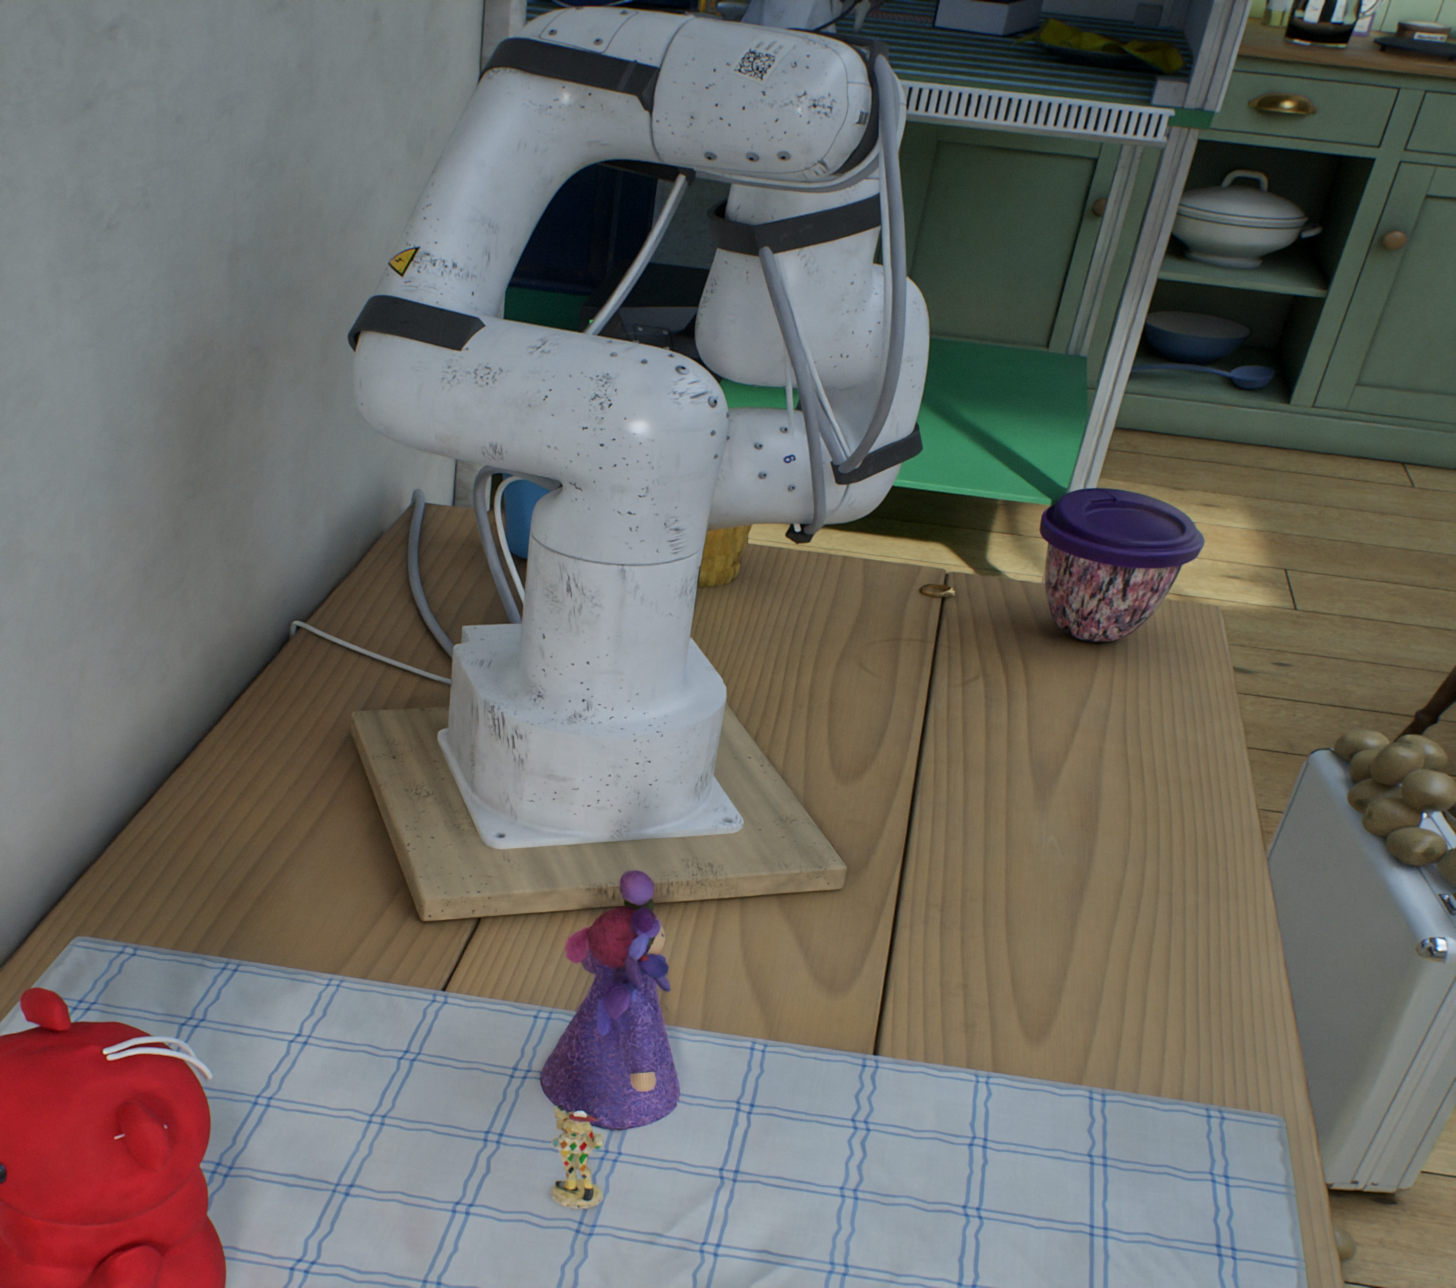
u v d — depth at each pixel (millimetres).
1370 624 3160
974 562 3256
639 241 3953
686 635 953
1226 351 4037
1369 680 2962
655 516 885
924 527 3382
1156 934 972
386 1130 790
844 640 1257
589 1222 752
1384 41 3578
